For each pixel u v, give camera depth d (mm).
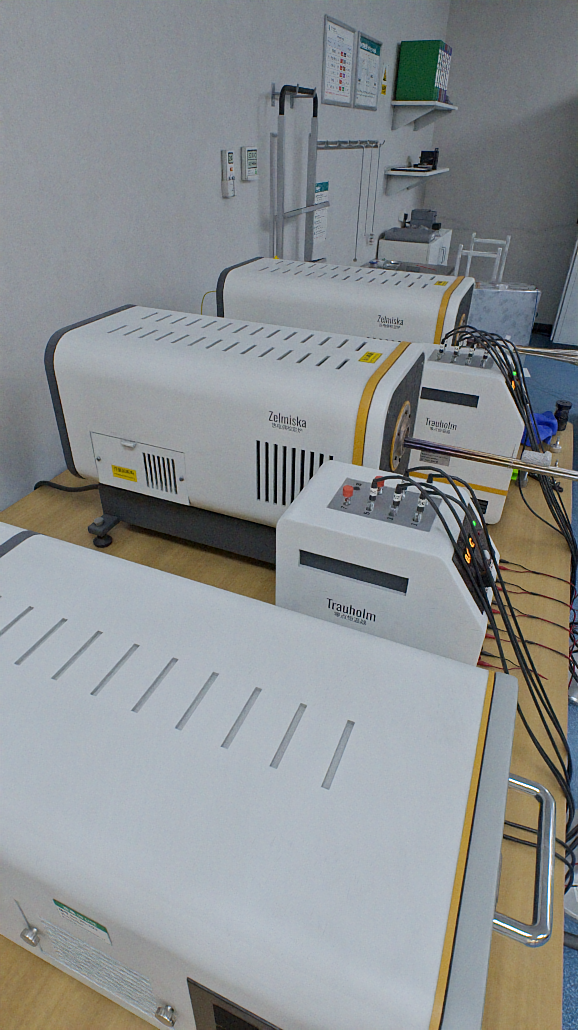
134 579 677
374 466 945
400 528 741
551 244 5211
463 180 5226
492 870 414
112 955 467
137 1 1589
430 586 721
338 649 592
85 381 1098
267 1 2187
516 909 709
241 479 1070
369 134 3591
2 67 1271
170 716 520
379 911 393
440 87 3867
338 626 627
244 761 484
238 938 384
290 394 951
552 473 996
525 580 1237
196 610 636
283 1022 382
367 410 907
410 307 1468
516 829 791
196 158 2001
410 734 509
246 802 455
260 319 1637
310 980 367
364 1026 354
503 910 708
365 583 764
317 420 945
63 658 574
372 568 742
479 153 5079
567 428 1891
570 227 5092
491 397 1238
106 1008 622
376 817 447
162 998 473
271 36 2270
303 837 433
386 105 3767
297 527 757
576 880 1440
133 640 596
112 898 412
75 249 1587
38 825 441
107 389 1087
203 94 1955
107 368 1067
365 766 483
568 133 4775
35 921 508
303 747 497
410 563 715
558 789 841
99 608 635
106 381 1078
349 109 3193
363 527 741
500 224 5286
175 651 585
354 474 856
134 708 530
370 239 4121
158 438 1099
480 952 373
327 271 1660
